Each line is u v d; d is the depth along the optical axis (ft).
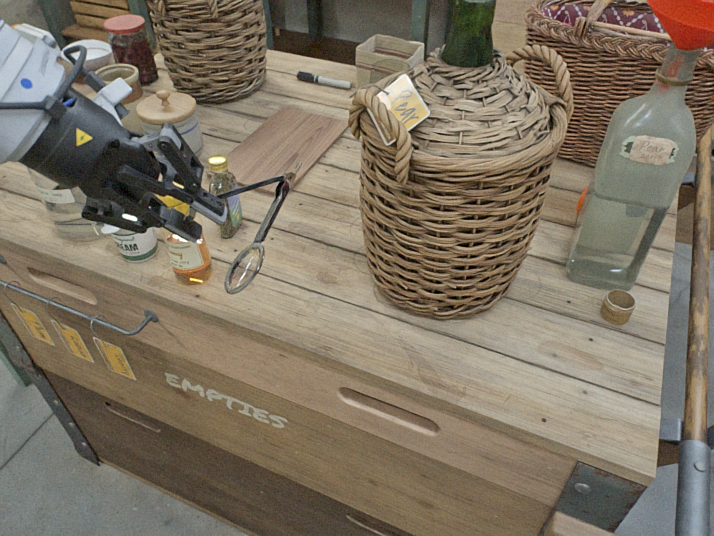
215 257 2.891
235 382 2.967
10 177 3.414
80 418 4.537
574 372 2.365
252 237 3.002
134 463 4.703
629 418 2.208
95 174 1.636
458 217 2.096
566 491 2.311
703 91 2.883
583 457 2.133
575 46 2.970
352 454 2.929
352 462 2.987
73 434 4.866
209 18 3.591
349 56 9.785
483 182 2.012
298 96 4.135
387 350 2.454
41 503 4.864
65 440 5.289
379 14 9.856
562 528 1.937
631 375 2.353
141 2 9.496
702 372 2.451
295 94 4.158
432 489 2.807
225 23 3.662
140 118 3.298
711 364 5.864
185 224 1.862
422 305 2.484
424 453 2.615
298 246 2.947
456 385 2.322
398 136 1.932
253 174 3.363
